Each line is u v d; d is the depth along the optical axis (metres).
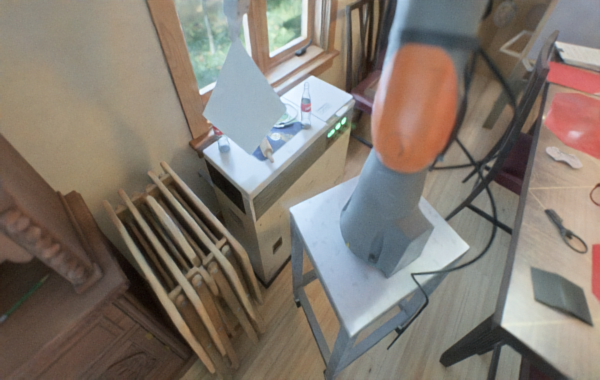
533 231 0.682
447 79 0.372
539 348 0.510
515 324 0.537
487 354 1.177
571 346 0.513
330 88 1.315
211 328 0.666
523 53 1.848
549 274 0.597
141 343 0.817
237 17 0.580
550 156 0.871
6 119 0.647
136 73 0.841
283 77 1.447
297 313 1.275
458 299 1.330
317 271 0.715
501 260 1.471
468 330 1.239
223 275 0.685
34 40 0.630
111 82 0.795
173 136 1.044
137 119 0.903
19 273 0.643
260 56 1.381
